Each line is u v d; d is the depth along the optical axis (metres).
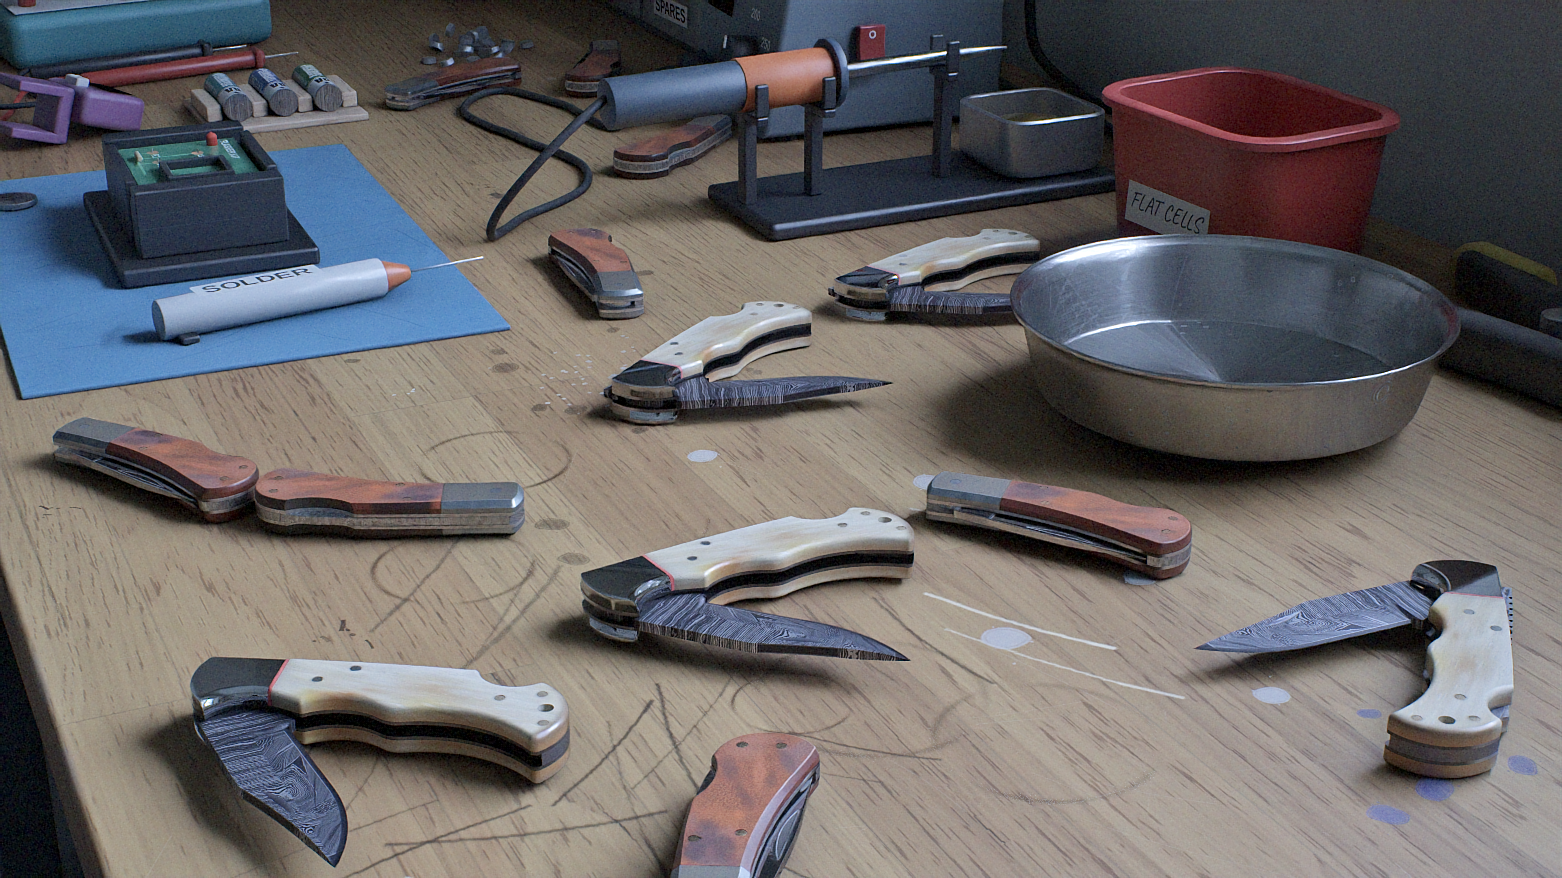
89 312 0.859
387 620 0.629
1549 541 0.675
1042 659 0.607
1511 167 0.926
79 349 0.822
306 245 0.909
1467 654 0.579
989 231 0.912
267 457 0.735
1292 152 0.839
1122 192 0.909
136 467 0.710
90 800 0.542
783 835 0.513
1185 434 0.702
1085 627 0.624
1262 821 0.533
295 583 0.650
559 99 1.151
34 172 1.042
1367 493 0.707
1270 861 0.518
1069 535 0.662
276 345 0.825
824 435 0.751
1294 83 0.914
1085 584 0.649
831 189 0.988
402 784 0.549
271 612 0.633
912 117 1.106
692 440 0.747
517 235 0.953
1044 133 0.990
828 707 0.583
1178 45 1.127
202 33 1.259
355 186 1.014
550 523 0.687
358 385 0.794
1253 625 0.606
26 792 1.496
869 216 0.959
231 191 0.896
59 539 0.677
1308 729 0.573
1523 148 0.918
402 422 0.762
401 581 0.651
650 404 0.757
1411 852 0.521
